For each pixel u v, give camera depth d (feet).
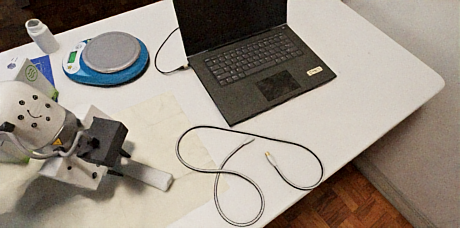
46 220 1.487
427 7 2.410
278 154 1.829
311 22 2.667
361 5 2.948
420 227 3.818
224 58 2.224
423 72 2.388
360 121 2.033
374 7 2.834
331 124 1.998
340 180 4.238
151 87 2.067
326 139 1.922
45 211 1.513
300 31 2.575
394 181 3.845
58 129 1.117
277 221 3.821
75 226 1.482
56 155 1.138
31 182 1.597
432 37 2.499
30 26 2.020
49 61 2.130
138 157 1.741
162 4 2.654
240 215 1.587
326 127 1.980
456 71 2.465
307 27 2.617
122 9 6.202
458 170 2.924
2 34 5.485
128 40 2.116
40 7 6.045
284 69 2.207
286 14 2.473
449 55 2.450
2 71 1.526
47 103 1.076
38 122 1.035
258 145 1.856
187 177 1.692
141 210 1.559
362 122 2.029
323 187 4.154
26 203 1.528
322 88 2.190
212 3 2.039
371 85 2.250
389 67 2.390
